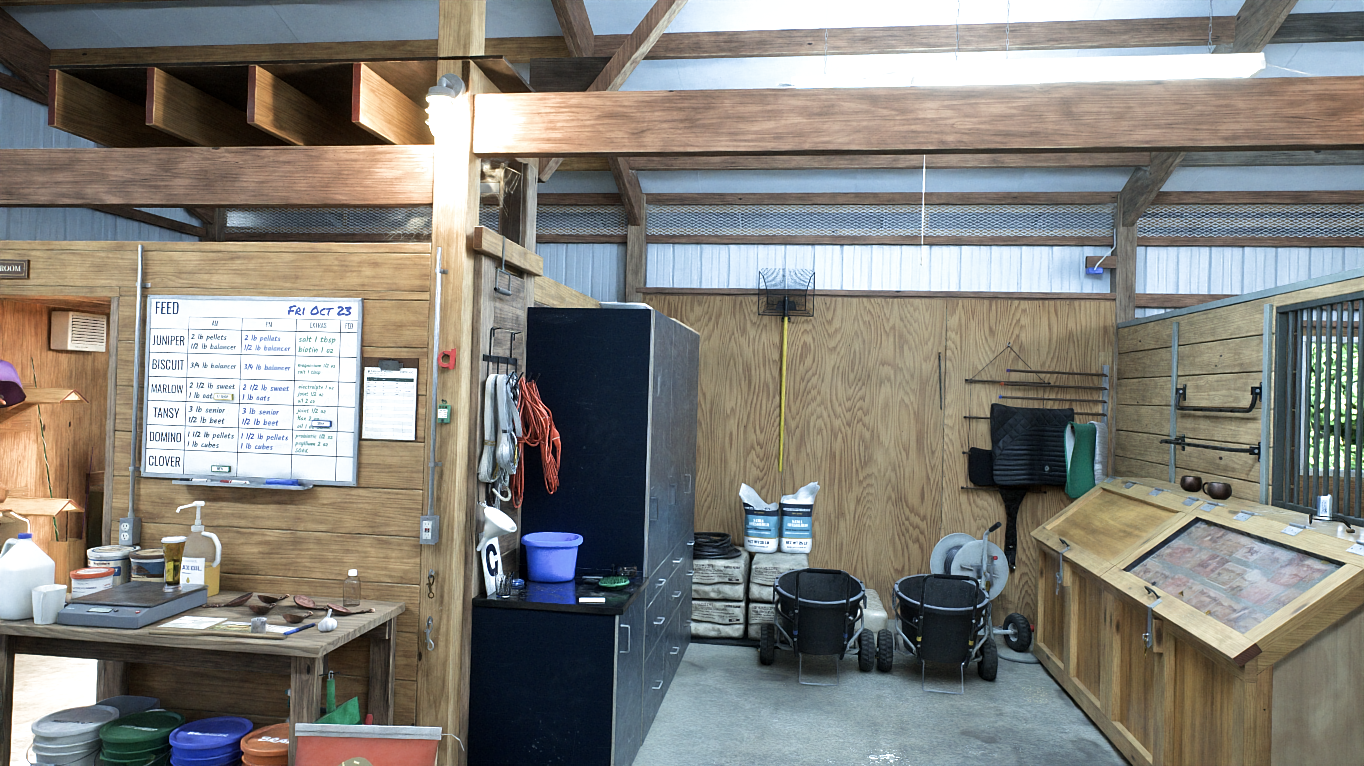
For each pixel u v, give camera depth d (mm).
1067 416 6408
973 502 6654
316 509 3454
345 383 3430
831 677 5295
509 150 3394
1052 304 6594
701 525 6944
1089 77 3292
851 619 5048
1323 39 4820
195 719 3512
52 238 6147
